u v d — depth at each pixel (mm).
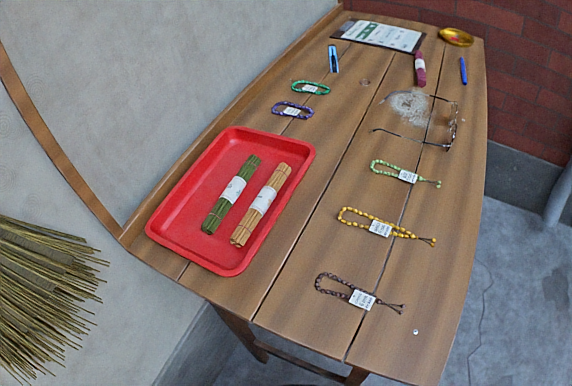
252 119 595
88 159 381
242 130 541
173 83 484
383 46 725
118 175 439
